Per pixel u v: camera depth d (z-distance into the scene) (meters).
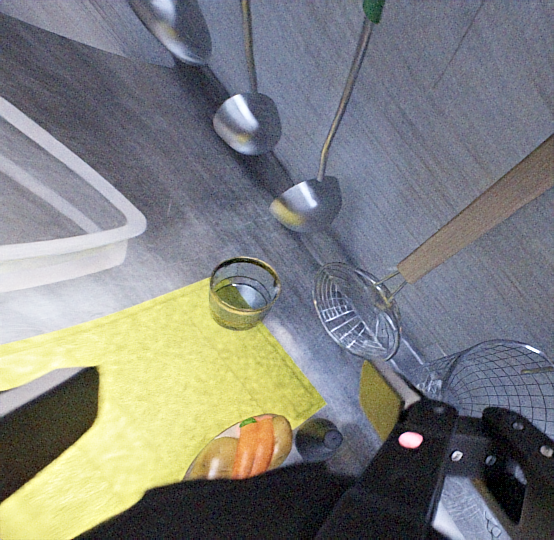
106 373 0.383
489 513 0.516
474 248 0.354
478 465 0.093
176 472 0.375
